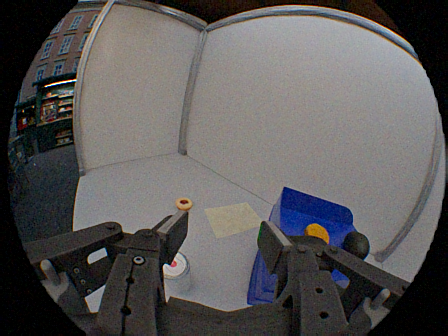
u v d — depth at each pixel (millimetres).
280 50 382
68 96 1343
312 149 417
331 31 189
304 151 440
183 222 74
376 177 240
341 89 281
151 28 350
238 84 563
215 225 399
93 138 421
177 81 697
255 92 519
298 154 458
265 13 317
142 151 719
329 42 227
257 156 581
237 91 576
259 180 597
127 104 520
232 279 230
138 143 676
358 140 284
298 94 403
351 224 250
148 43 407
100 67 282
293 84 403
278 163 522
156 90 621
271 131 515
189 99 802
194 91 778
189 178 649
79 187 302
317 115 376
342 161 342
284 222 275
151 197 444
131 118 577
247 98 552
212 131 735
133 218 323
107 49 249
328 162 381
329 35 207
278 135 498
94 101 350
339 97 298
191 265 248
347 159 327
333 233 235
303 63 344
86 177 376
